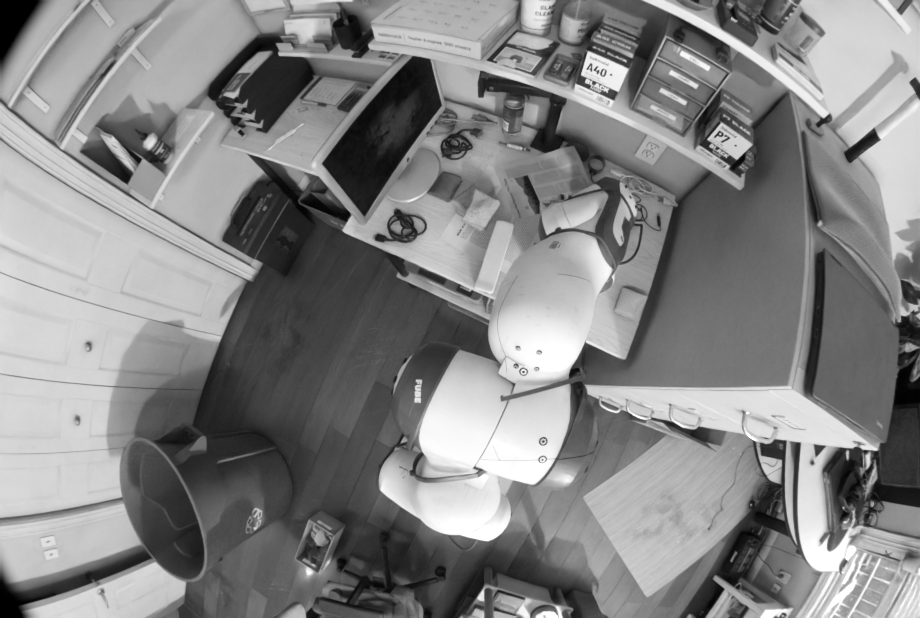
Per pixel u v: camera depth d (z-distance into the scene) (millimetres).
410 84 735
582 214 532
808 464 820
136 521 745
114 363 881
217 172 1126
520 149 1011
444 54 596
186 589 1297
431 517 312
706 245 721
